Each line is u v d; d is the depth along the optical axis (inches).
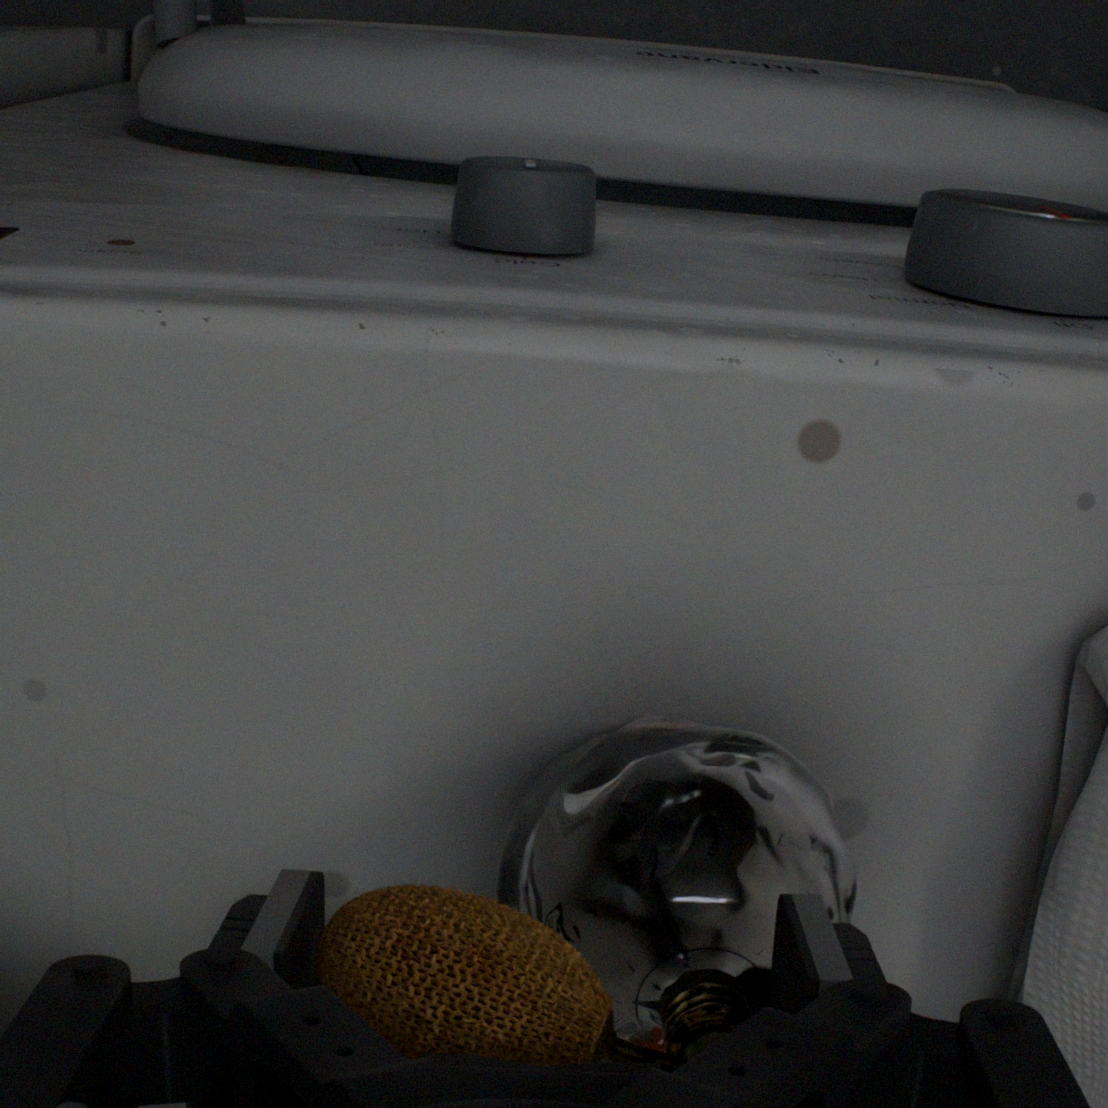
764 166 19.68
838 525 11.48
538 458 11.18
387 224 14.80
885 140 19.98
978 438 11.29
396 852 12.27
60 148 22.16
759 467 11.29
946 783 12.31
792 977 9.10
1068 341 12.16
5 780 11.89
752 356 11.05
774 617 11.71
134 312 10.74
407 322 10.91
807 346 11.18
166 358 10.78
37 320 10.66
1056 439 11.32
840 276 13.90
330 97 20.76
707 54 35.79
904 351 11.28
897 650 11.87
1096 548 11.65
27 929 12.39
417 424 11.05
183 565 11.33
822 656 11.85
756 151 19.60
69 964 8.07
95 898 12.31
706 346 11.05
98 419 10.90
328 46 21.31
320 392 10.93
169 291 11.57
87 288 11.52
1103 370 11.41
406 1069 6.63
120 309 10.75
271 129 21.47
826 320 11.98
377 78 20.53
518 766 12.05
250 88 21.68
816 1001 8.12
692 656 11.79
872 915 12.73
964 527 11.53
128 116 28.79
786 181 19.79
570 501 11.31
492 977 8.97
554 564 11.47
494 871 12.38
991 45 47.51
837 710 12.02
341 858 12.27
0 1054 6.99
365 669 11.70
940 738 12.16
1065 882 11.94
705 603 11.64
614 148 19.62
